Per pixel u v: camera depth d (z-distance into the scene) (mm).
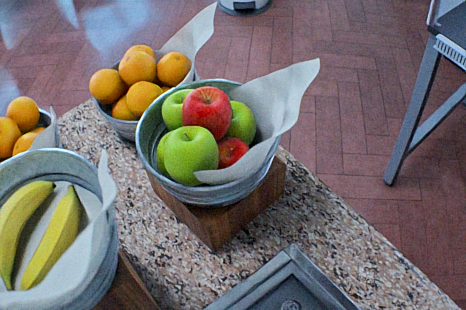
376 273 655
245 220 712
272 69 2341
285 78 595
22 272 410
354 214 729
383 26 2586
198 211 646
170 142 540
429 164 1888
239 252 697
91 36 2677
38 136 598
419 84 1352
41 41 2717
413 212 1736
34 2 3141
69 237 409
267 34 2549
